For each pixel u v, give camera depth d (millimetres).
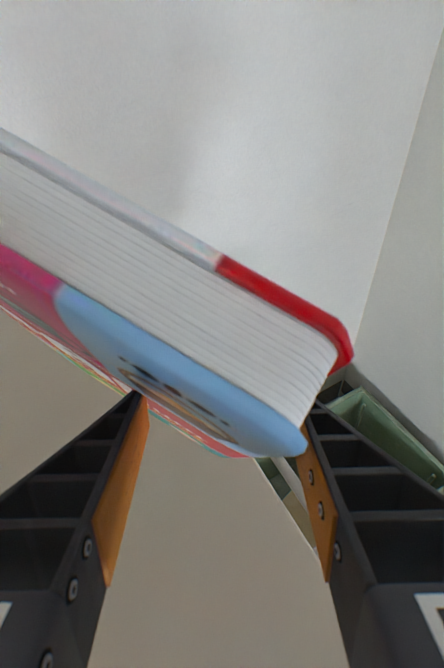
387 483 93
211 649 224
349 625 75
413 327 803
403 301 797
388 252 776
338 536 81
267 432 69
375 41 479
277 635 226
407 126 601
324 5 421
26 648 58
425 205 654
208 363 73
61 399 350
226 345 75
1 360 388
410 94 562
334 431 116
